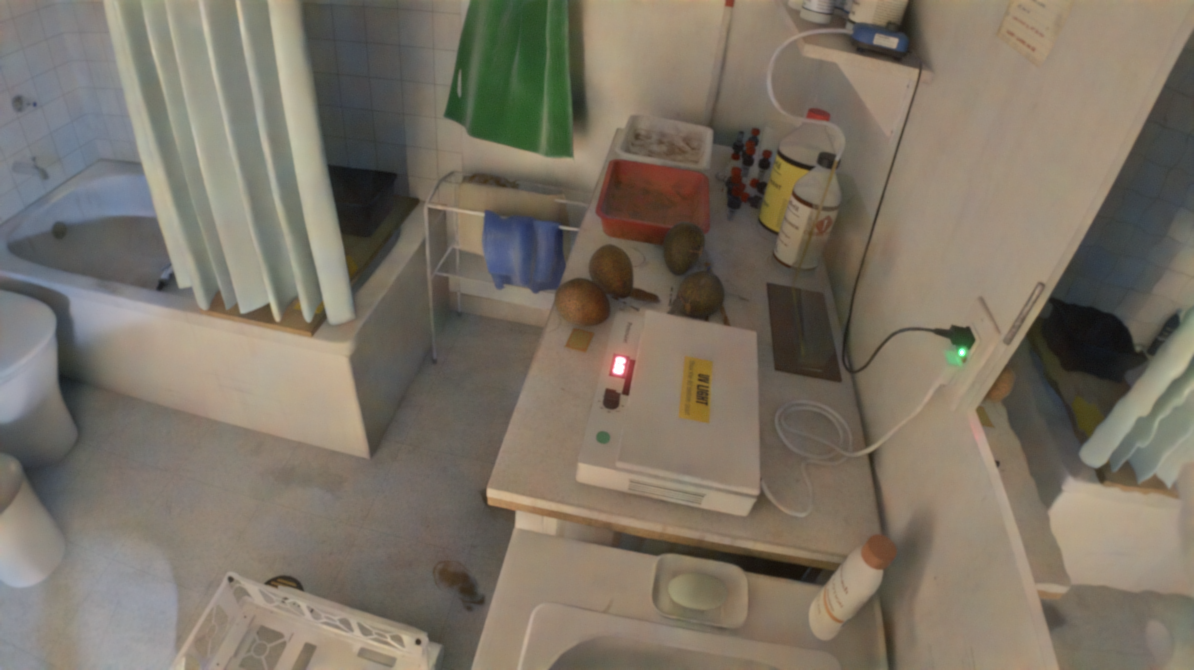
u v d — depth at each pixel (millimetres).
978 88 679
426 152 1951
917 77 809
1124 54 413
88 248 2089
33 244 1860
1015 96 591
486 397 2026
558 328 981
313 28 1742
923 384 729
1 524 1192
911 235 838
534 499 737
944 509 619
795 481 787
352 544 1575
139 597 1374
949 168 741
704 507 735
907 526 694
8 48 1658
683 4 1541
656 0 1547
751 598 698
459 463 1813
